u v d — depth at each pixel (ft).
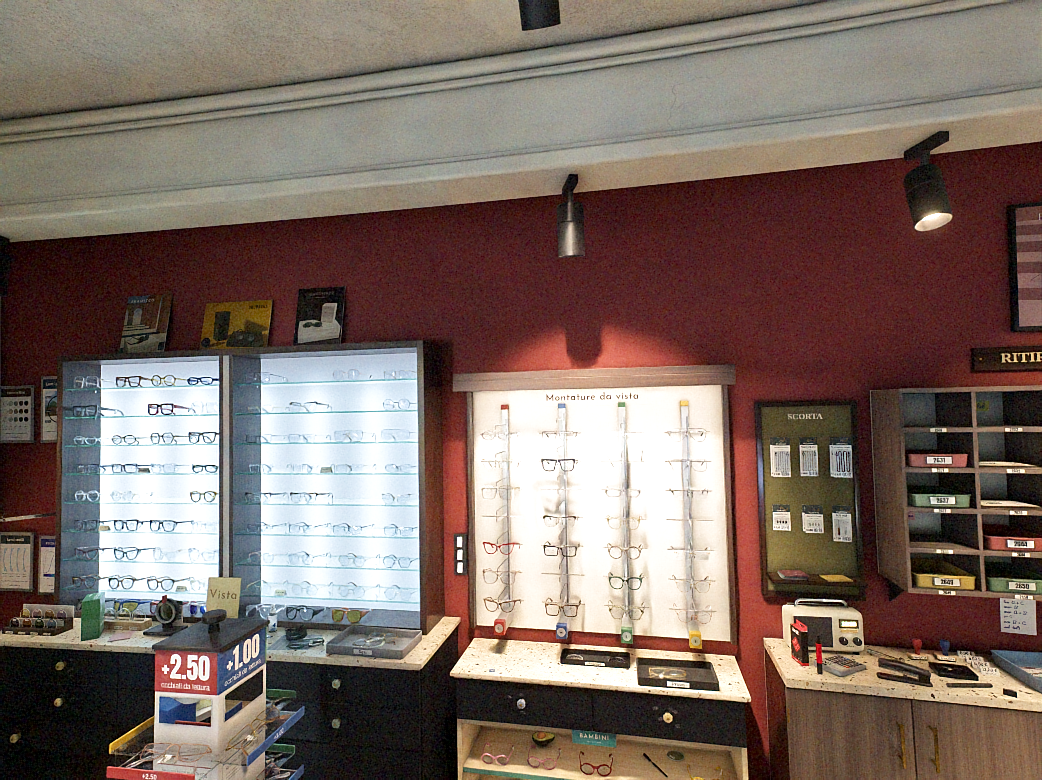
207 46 6.016
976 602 7.021
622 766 7.235
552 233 8.188
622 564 7.757
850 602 7.291
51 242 9.952
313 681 7.161
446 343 8.472
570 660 7.327
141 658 7.667
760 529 7.431
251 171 6.883
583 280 8.080
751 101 5.745
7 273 8.101
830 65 5.608
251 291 9.159
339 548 8.612
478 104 6.326
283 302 9.039
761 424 7.461
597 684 6.822
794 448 7.397
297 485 8.781
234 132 6.942
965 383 7.098
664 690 6.666
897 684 6.226
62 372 8.944
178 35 5.850
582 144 6.032
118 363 9.336
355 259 8.806
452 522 8.383
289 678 7.228
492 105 6.293
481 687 7.161
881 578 7.228
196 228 9.390
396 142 6.513
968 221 7.139
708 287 7.732
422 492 7.711
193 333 9.354
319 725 7.129
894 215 7.303
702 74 5.847
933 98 5.381
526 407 8.141
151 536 9.276
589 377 7.242
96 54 6.159
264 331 8.964
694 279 7.772
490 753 7.548
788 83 5.680
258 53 6.126
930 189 5.596
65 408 8.973
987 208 7.103
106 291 9.709
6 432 9.964
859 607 7.269
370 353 8.454
